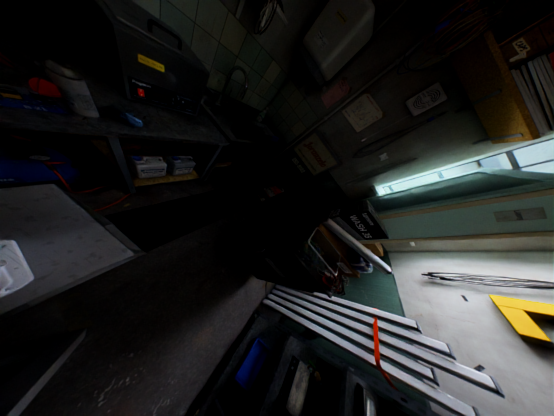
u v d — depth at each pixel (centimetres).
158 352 79.5
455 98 81.5
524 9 60.3
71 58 51.7
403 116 96.4
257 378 96.3
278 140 156.8
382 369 67.8
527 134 62.8
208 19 64.2
